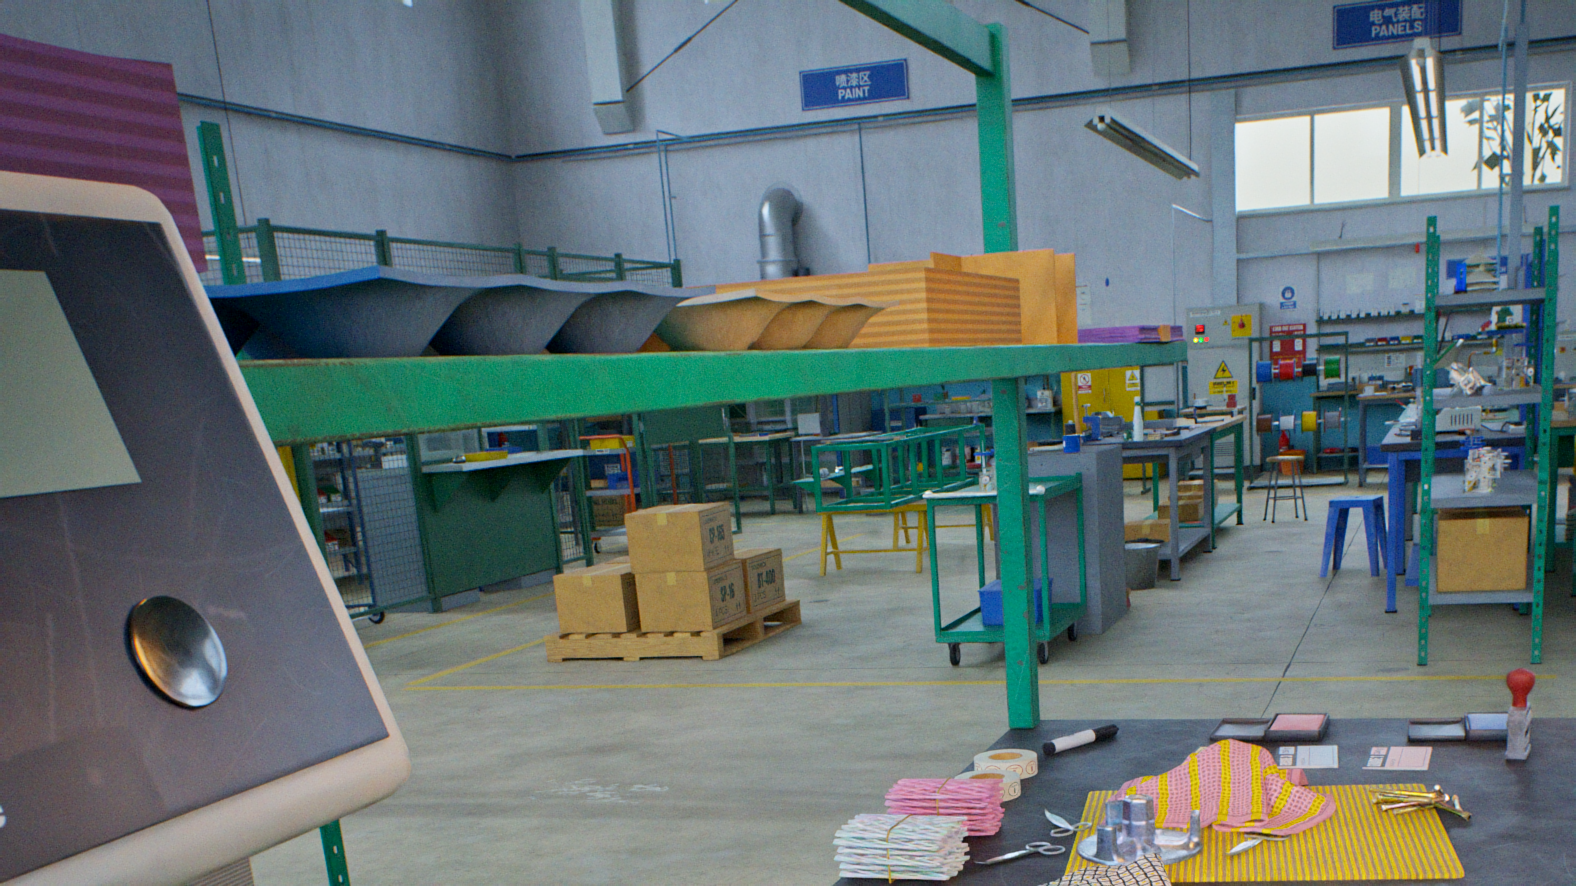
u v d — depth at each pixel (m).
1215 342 18.634
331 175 17.362
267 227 9.583
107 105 0.491
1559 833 1.715
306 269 17.021
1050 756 2.198
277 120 16.550
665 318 0.935
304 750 0.337
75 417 0.306
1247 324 18.484
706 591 8.592
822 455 20.248
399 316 0.641
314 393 0.517
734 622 8.887
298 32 16.816
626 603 8.766
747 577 9.117
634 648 8.735
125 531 0.310
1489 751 2.071
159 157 0.512
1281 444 18.818
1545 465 6.857
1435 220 6.705
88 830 0.283
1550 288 6.664
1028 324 1.621
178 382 0.333
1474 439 7.608
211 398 0.341
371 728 0.358
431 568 11.220
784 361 0.879
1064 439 8.497
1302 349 18.687
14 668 0.279
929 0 1.855
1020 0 18.308
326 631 0.353
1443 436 8.674
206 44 15.590
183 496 0.326
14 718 0.277
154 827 0.299
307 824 0.339
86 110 0.484
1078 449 8.505
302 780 0.336
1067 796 1.990
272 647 0.337
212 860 0.312
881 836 1.685
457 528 11.512
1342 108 17.975
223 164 2.476
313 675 0.346
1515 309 9.175
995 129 2.145
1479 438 7.760
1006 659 2.349
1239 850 1.701
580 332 0.810
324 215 17.270
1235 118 18.170
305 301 0.623
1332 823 1.790
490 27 20.129
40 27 13.767
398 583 10.896
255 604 0.336
